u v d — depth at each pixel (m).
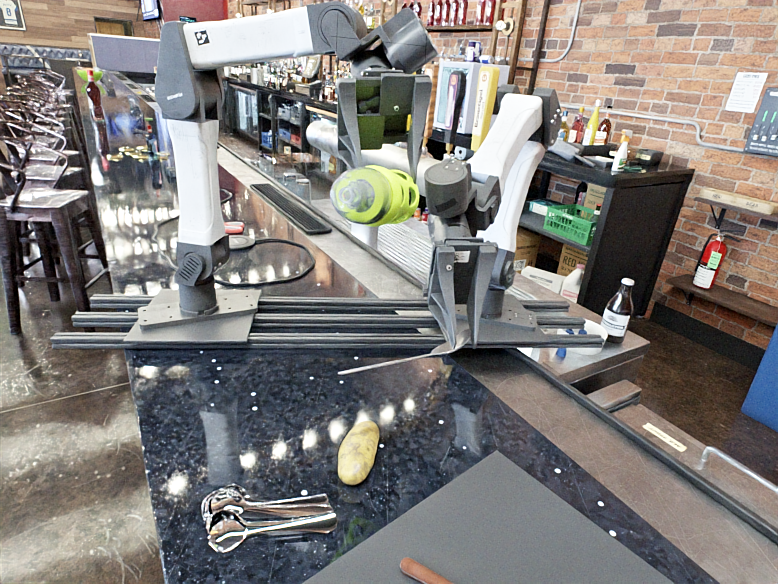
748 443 2.335
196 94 0.689
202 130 0.725
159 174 1.923
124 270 1.095
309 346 0.855
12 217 2.511
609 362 1.245
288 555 0.501
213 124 0.753
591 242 3.000
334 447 0.644
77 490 1.818
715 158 2.944
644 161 3.049
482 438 0.681
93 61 10.107
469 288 0.634
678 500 0.624
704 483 0.637
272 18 0.648
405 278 1.203
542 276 3.404
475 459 0.643
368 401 0.736
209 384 0.746
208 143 0.747
